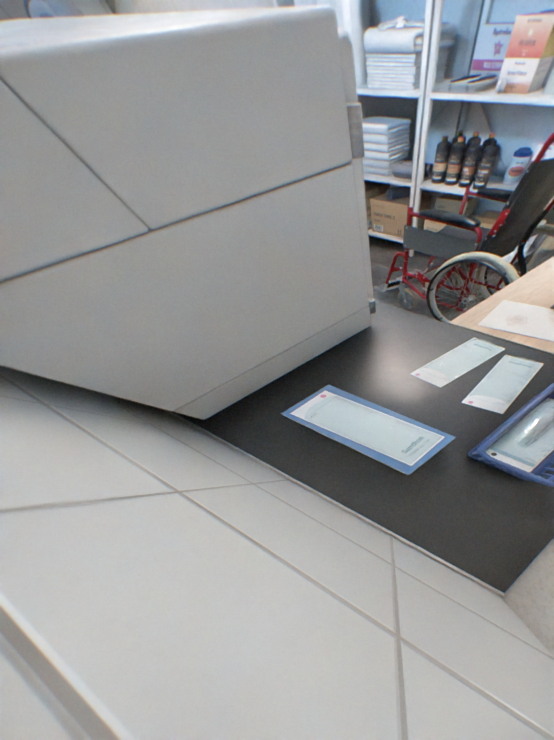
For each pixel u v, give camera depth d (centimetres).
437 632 15.1
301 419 31.9
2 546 8.1
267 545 15.7
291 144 18.9
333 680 8.9
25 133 12.2
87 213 15.4
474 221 102.3
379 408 32.2
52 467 13.3
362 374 45.1
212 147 16.5
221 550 13.1
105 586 8.4
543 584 27.4
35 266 15.8
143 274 19.6
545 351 46.1
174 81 13.6
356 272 34.2
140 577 9.3
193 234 19.6
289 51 15.3
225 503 18.8
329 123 19.3
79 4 90.1
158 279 20.5
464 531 32.0
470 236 129.7
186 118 14.9
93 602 7.7
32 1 50.4
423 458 28.7
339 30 17.1
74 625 6.9
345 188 24.1
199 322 25.8
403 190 175.2
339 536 23.3
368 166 163.9
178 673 6.9
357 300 39.3
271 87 16.0
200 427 41.2
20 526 9.0
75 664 6.1
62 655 6.2
